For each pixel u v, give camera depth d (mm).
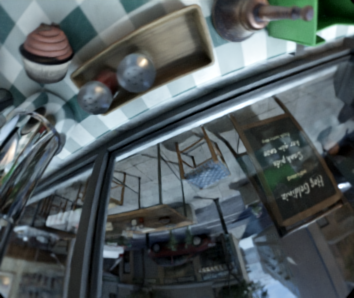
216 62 184
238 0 102
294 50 170
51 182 673
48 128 148
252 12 98
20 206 97
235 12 110
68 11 106
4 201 79
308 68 366
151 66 114
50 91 171
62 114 172
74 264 257
